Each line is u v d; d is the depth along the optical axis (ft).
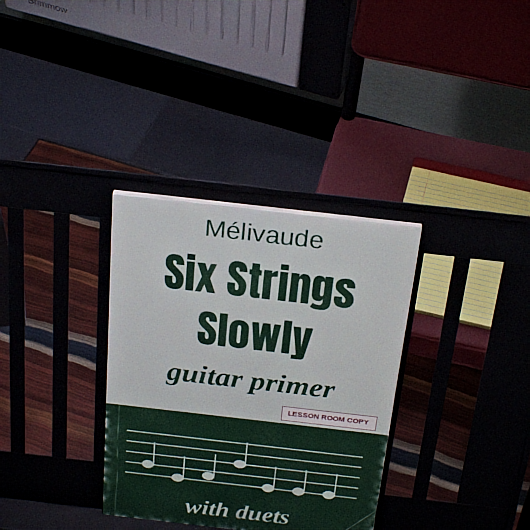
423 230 3.147
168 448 3.489
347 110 6.619
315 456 3.466
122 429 3.470
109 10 8.377
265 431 3.439
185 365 3.357
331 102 8.710
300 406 3.392
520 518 6.666
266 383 3.366
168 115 9.004
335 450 3.452
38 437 7.187
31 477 3.600
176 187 3.140
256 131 8.949
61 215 3.199
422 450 3.460
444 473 7.184
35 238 8.159
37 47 9.229
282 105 8.819
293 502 3.546
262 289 3.232
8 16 9.140
